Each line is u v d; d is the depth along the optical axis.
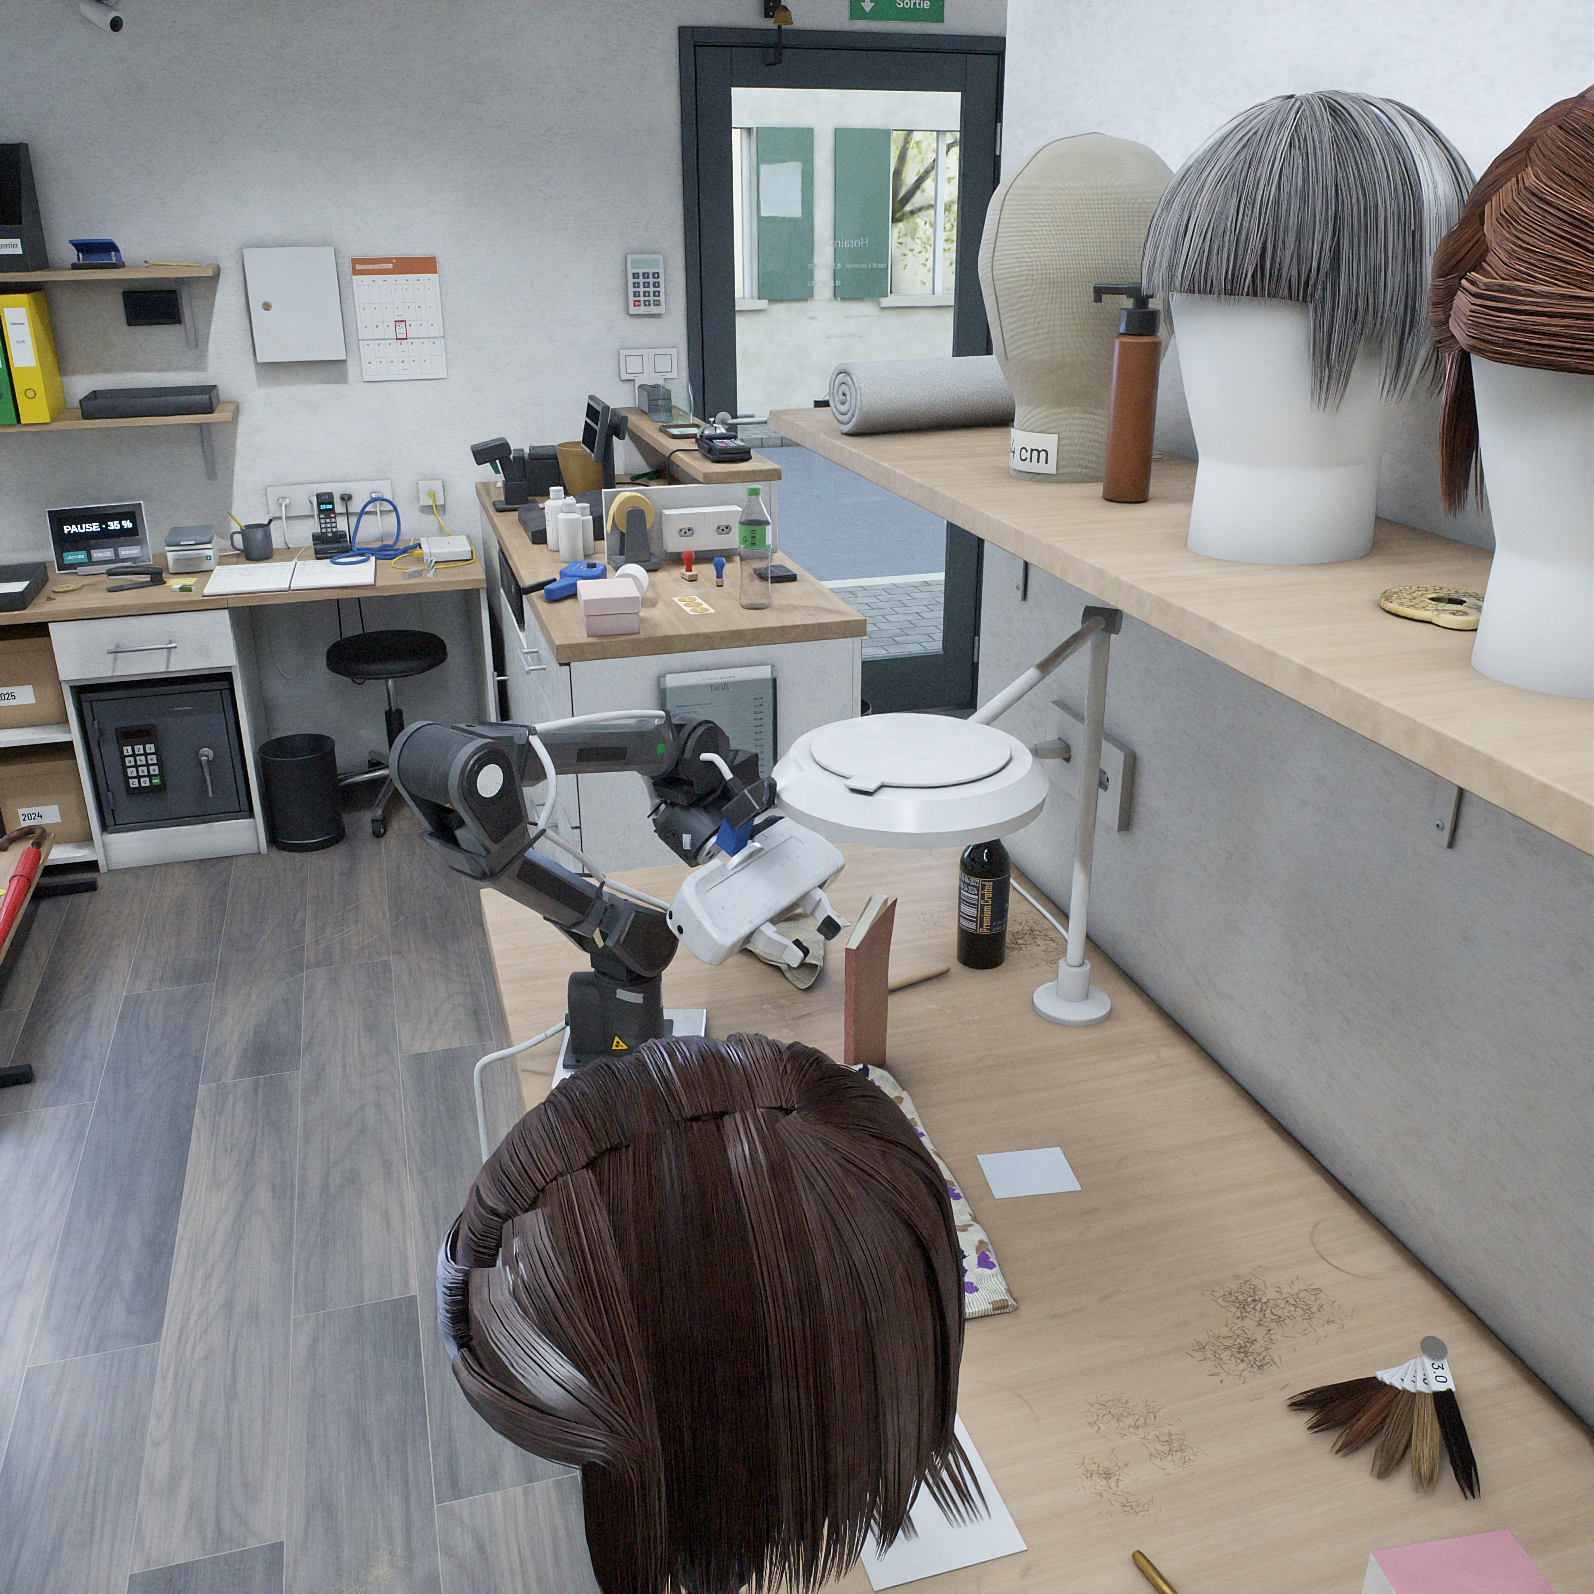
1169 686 1.395
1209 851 1.359
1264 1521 0.896
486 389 4.254
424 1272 2.419
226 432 4.091
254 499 4.179
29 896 3.366
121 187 3.792
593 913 1.265
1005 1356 1.029
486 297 4.160
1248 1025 1.327
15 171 3.696
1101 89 1.386
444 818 1.165
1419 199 0.828
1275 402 0.879
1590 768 0.590
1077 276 1.102
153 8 3.665
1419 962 1.087
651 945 1.312
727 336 4.404
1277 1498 0.912
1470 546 0.976
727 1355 0.536
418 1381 2.192
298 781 3.916
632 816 2.878
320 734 4.065
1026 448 1.196
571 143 4.074
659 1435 0.541
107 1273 2.411
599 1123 0.566
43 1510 1.964
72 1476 2.019
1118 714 1.500
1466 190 0.849
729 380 4.455
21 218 3.738
